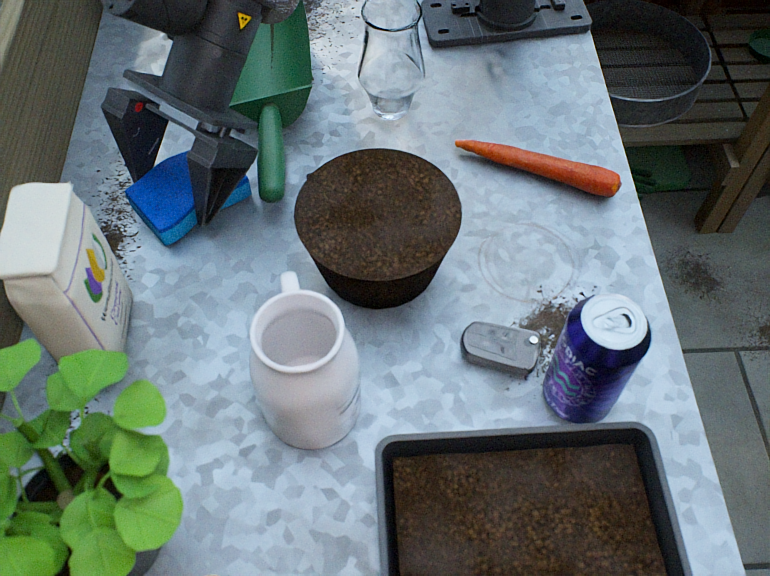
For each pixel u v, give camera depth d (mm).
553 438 564
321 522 571
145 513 427
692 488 584
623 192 745
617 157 770
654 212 1846
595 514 537
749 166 1607
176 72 636
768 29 1767
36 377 637
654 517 544
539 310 671
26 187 547
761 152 1571
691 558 556
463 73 838
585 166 726
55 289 522
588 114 803
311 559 556
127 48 862
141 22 583
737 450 1517
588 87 825
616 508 539
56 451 602
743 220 1832
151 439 440
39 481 514
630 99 1565
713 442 1526
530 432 557
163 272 695
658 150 1918
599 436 566
